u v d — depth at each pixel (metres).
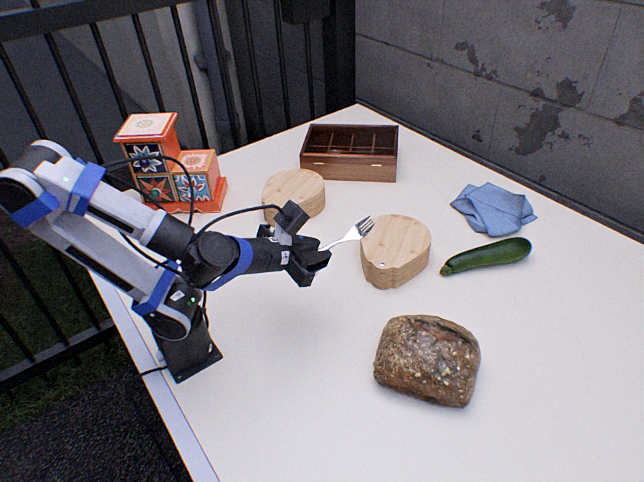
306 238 0.834
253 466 0.696
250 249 0.710
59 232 0.659
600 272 0.955
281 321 0.902
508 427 0.720
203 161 1.147
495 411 0.741
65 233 0.662
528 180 1.282
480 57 1.239
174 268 0.773
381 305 0.919
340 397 0.773
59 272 2.108
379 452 0.701
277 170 1.318
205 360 0.836
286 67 2.046
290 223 0.728
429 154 1.338
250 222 1.143
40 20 1.077
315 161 1.234
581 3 0.990
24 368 1.514
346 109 1.588
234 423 0.749
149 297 0.724
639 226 1.088
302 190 1.132
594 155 1.103
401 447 0.705
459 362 0.729
